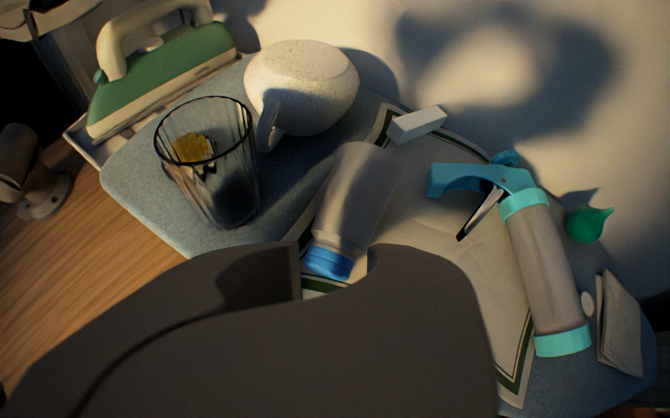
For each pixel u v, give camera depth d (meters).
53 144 0.304
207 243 0.199
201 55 0.292
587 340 0.161
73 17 0.104
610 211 0.239
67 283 0.224
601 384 0.203
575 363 0.212
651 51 0.134
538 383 0.195
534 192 0.229
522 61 0.243
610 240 0.357
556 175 0.338
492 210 0.286
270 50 0.217
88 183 0.294
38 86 0.324
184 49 0.266
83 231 0.262
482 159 0.327
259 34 0.372
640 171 0.239
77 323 0.209
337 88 0.221
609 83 0.194
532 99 0.274
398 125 0.277
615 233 0.339
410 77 0.340
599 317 0.247
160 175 0.217
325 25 0.321
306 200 0.239
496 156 0.274
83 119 0.244
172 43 0.251
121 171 0.209
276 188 0.238
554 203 0.329
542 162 0.337
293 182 0.245
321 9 0.300
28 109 0.329
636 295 0.403
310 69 0.210
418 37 0.284
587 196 0.329
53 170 0.283
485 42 0.249
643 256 0.327
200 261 0.061
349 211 0.181
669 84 0.141
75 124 0.234
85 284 0.233
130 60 0.220
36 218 0.236
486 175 0.252
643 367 0.226
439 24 0.257
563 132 0.281
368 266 0.090
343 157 0.198
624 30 0.140
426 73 0.324
